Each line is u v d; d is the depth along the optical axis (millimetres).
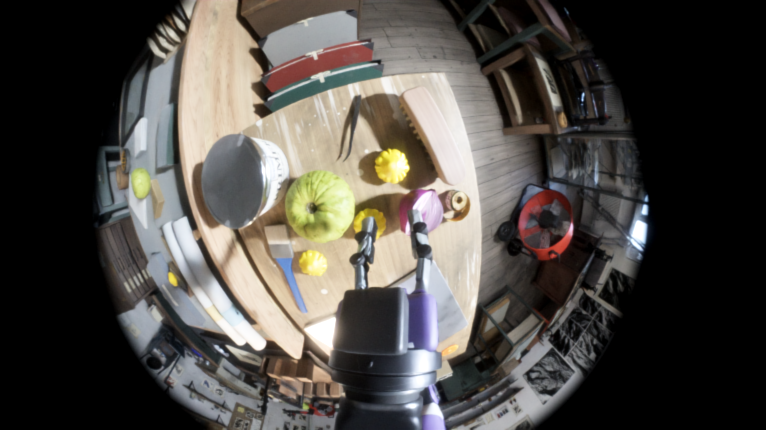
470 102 1121
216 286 262
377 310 72
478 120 1162
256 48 480
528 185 1311
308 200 221
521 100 890
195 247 238
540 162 1326
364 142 279
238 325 271
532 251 984
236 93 369
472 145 1206
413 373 51
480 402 1127
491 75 1058
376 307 74
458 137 291
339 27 457
